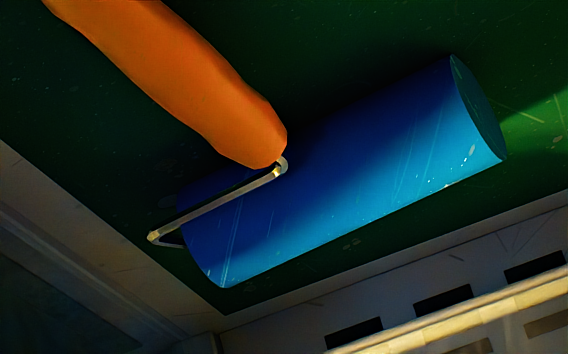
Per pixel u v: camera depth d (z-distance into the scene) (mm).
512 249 589
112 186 478
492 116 466
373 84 462
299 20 419
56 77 413
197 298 579
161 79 377
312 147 458
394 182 448
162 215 505
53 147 447
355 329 596
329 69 447
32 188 468
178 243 476
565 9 451
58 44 399
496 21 447
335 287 605
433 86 444
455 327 582
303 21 420
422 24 438
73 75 414
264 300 595
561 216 588
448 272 594
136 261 535
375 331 593
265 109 407
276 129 411
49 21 389
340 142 453
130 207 494
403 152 444
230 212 464
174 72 377
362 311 599
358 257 581
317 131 461
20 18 384
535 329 570
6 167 452
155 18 368
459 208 563
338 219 457
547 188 568
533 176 555
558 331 568
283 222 459
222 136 401
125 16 361
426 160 443
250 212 462
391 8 426
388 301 597
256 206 461
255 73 438
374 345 591
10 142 438
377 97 456
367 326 595
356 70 452
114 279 544
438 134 440
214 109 391
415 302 593
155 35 369
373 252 580
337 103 467
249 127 402
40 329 571
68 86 419
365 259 584
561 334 567
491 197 562
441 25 441
